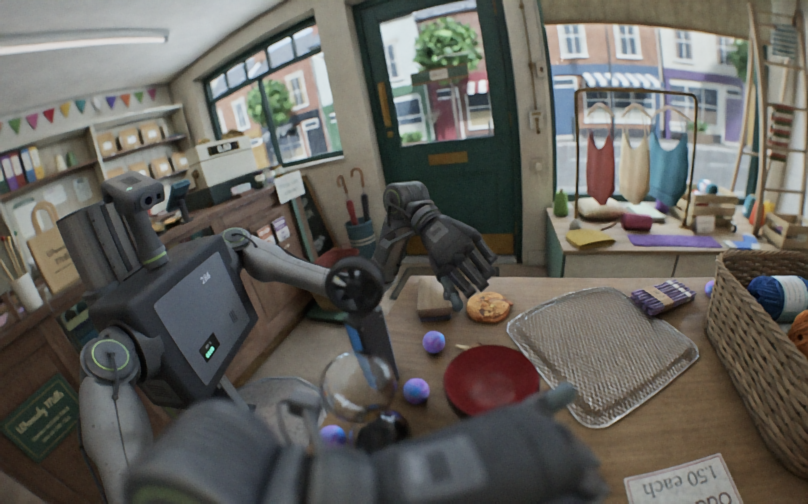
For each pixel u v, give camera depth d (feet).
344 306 1.107
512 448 0.403
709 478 0.482
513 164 6.077
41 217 4.320
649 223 3.914
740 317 0.723
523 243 6.417
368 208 6.986
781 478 0.313
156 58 5.500
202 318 1.854
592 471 0.380
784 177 2.922
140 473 0.234
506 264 6.835
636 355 1.099
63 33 2.308
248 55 6.765
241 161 5.066
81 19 2.359
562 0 3.799
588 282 1.717
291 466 0.394
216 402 0.448
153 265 1.670
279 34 6.208
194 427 0.355
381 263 2.192
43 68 2.714
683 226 3.811
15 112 3.116
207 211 4.097
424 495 0.354
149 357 1.306
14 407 1.186
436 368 1.365
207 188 4.394
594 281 1.710
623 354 1.133
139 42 4.276
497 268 6.725
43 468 1.270
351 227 6.807
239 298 2.372
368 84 6.234
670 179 3.442
